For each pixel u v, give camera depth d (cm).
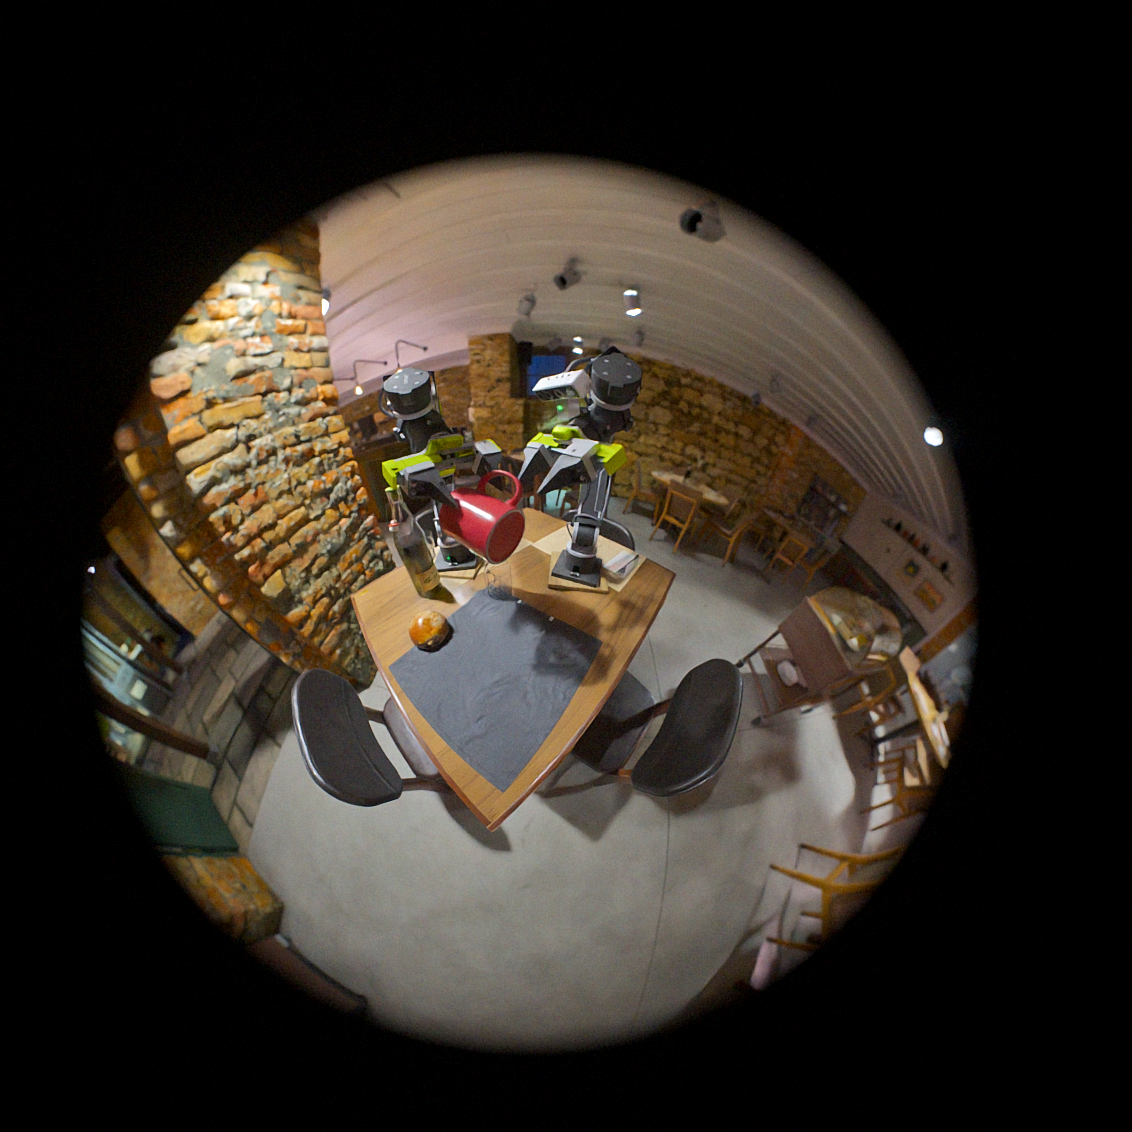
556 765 30.5
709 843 48.6
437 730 33.9
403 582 62.6
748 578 201.8
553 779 85.0
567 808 74.8
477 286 65.3
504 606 54.7
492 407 226.3
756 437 191.5
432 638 44.4
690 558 222.2
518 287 70.3
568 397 18.6
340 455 67.5
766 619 152.9
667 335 111.4
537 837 65.2
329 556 77.8
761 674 112.9
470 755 31.3
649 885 41.3
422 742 32.1
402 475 20.4
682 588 182.4
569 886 47.0
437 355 171.0
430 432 22.2
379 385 272.8
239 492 28.6
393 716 64.0
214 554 27.4
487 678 41.8
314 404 42.7
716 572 205.2
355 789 25.1
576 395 17.3
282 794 51.2
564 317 121.9
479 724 35.3
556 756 31.7
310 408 41.9
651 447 276.8
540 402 254.2
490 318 121.5
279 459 39.6
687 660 128.7
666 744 41.6
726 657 127.4
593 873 50.7
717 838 49.0
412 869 47.5
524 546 76.1
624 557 72.2
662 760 36.8
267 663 110.5
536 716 36.6
